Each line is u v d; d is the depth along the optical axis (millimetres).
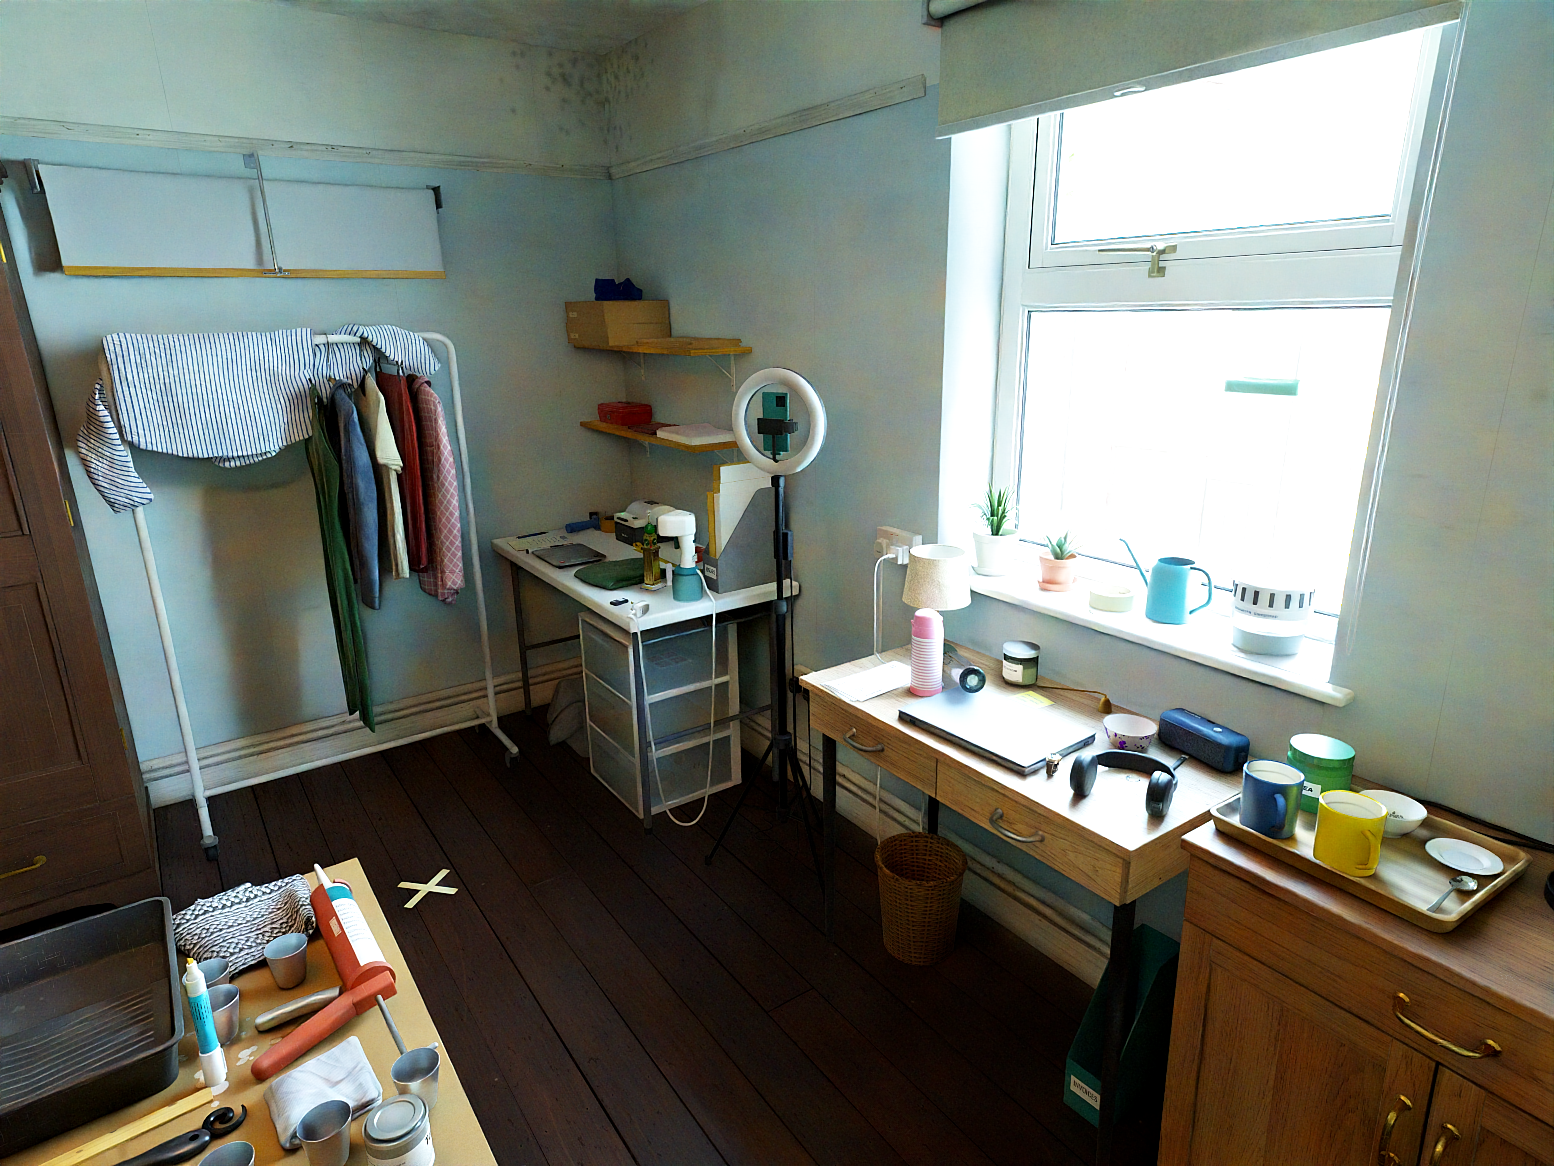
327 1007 1151
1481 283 1393
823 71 2476
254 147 2896
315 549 3252
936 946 2298
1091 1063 1967
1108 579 2252
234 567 3124
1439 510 1485
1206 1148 1554
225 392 2688
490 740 3565
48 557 2348
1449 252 1418
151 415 2612
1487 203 1372
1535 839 1431
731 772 3183
